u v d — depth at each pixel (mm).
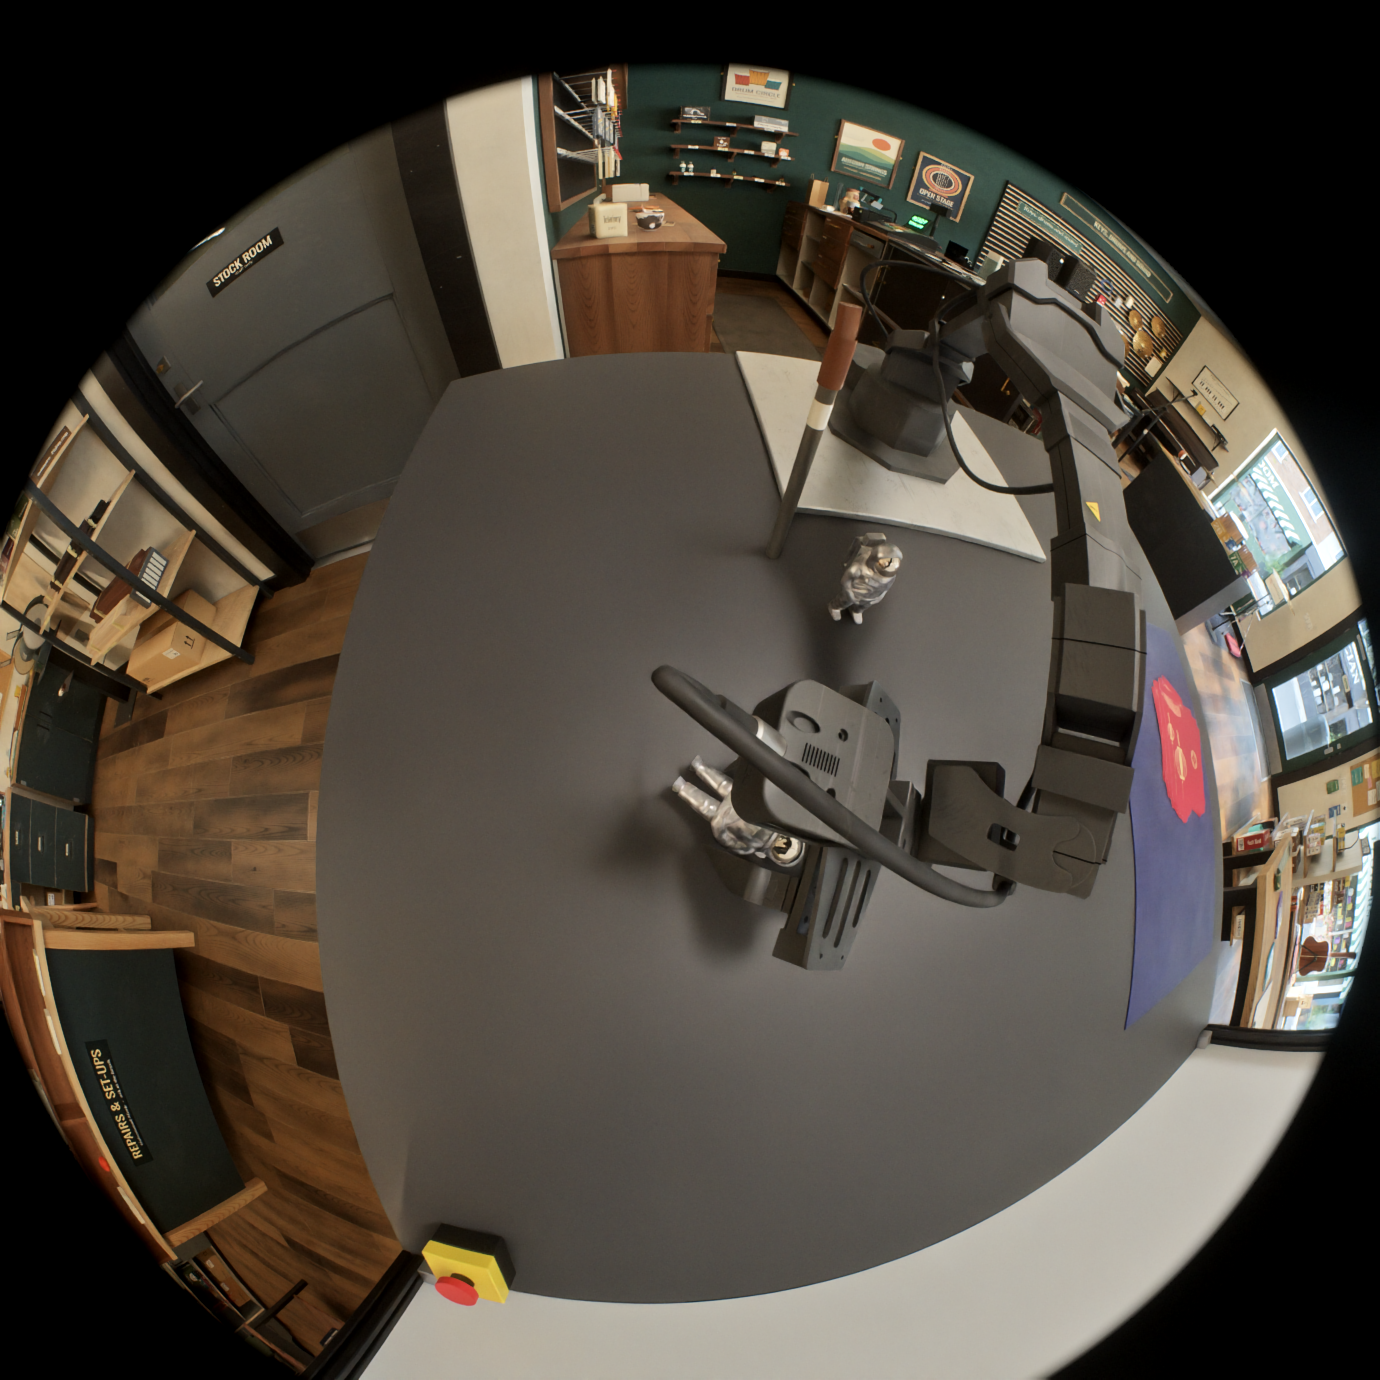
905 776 336
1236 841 1015
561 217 457
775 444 400
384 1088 266
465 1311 158
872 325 1267
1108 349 69
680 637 355
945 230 953
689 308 694
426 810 320
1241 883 947
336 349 510
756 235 1548
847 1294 193
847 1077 284
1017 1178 243
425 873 310
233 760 1109
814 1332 147
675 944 306
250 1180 649
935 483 402
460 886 309
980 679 358
